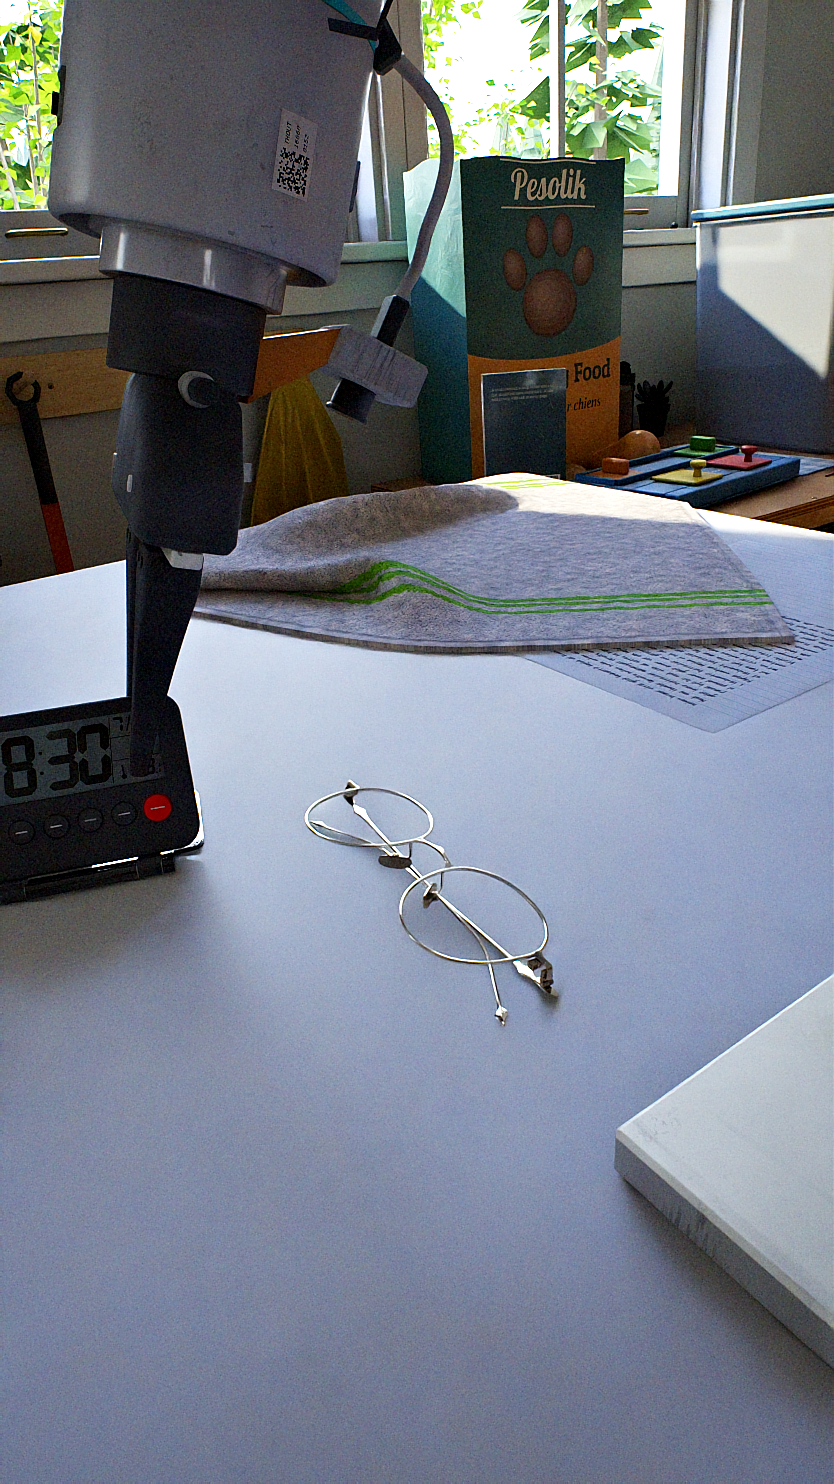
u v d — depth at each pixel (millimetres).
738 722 460
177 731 376
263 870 370
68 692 553
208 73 263
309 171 287
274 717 502
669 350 1846
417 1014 292
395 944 324
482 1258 218
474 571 709
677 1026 280
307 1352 201
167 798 375
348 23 275
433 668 550
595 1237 221
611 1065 268
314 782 433
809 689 489
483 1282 213
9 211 1204
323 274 312
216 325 309
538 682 521
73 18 272
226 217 278
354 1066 274
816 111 1857
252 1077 273
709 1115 232
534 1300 208
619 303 1475
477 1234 223
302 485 1431
